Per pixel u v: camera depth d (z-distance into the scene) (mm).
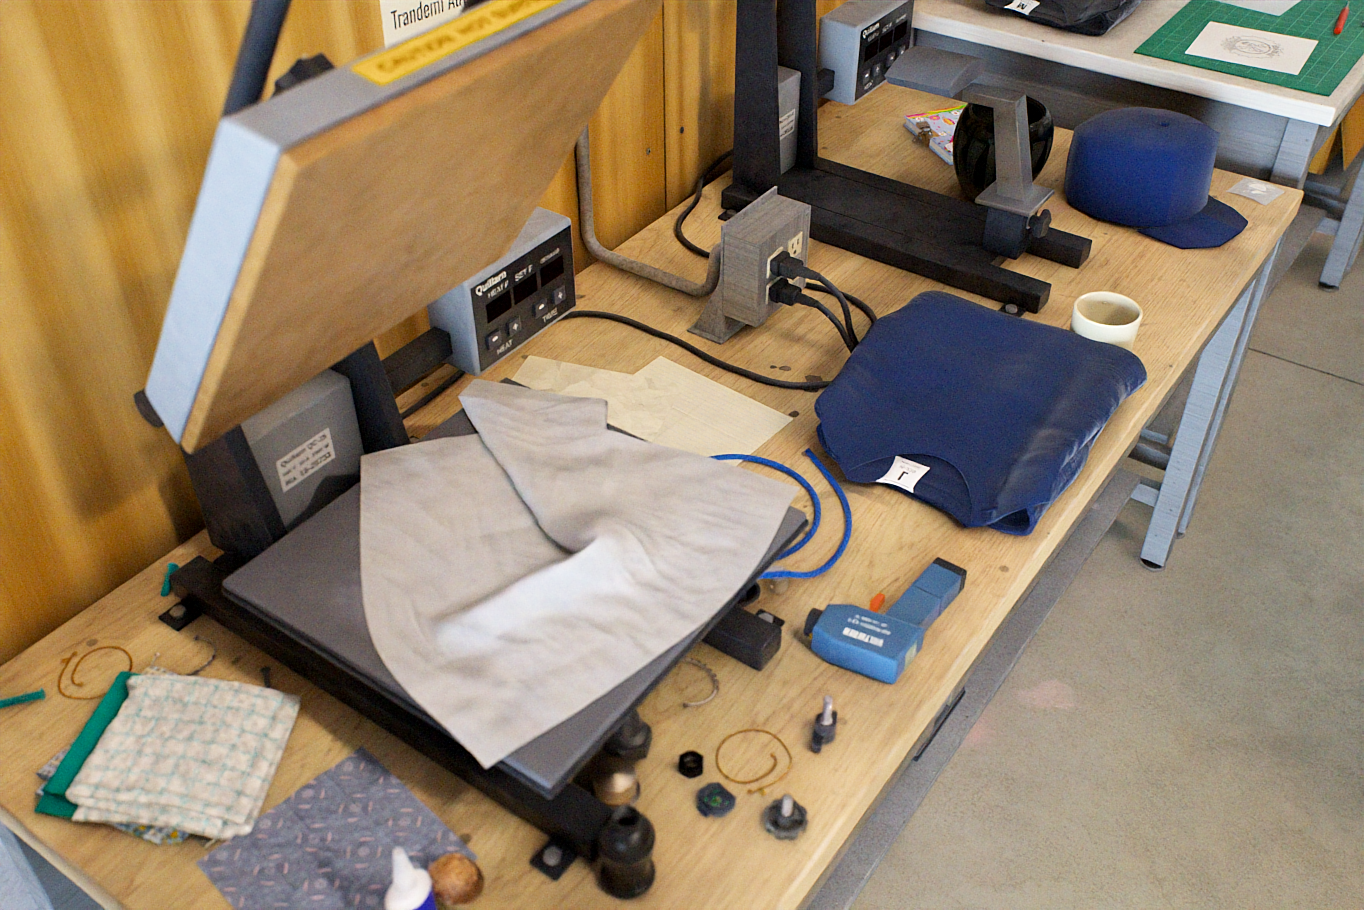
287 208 794
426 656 1087
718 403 1605
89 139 1178
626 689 1061
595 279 1828
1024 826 2052
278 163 765
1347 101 2019
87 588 1364
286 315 950
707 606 1130
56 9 1111
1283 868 1997
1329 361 3007
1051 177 2052
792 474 1495
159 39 1198
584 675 1070
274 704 1215
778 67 1940
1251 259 1860
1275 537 2557
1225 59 2086
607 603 1132
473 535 1200
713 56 1960
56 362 1234
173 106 1235
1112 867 1997
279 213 793
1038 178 2049
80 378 1262
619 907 1080
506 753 1011
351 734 1218
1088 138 1915
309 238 861
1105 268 1843
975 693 2000
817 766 1187
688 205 1990
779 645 1288
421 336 1455
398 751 1202
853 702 1244
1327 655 2324
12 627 1306
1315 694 2256
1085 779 2120
